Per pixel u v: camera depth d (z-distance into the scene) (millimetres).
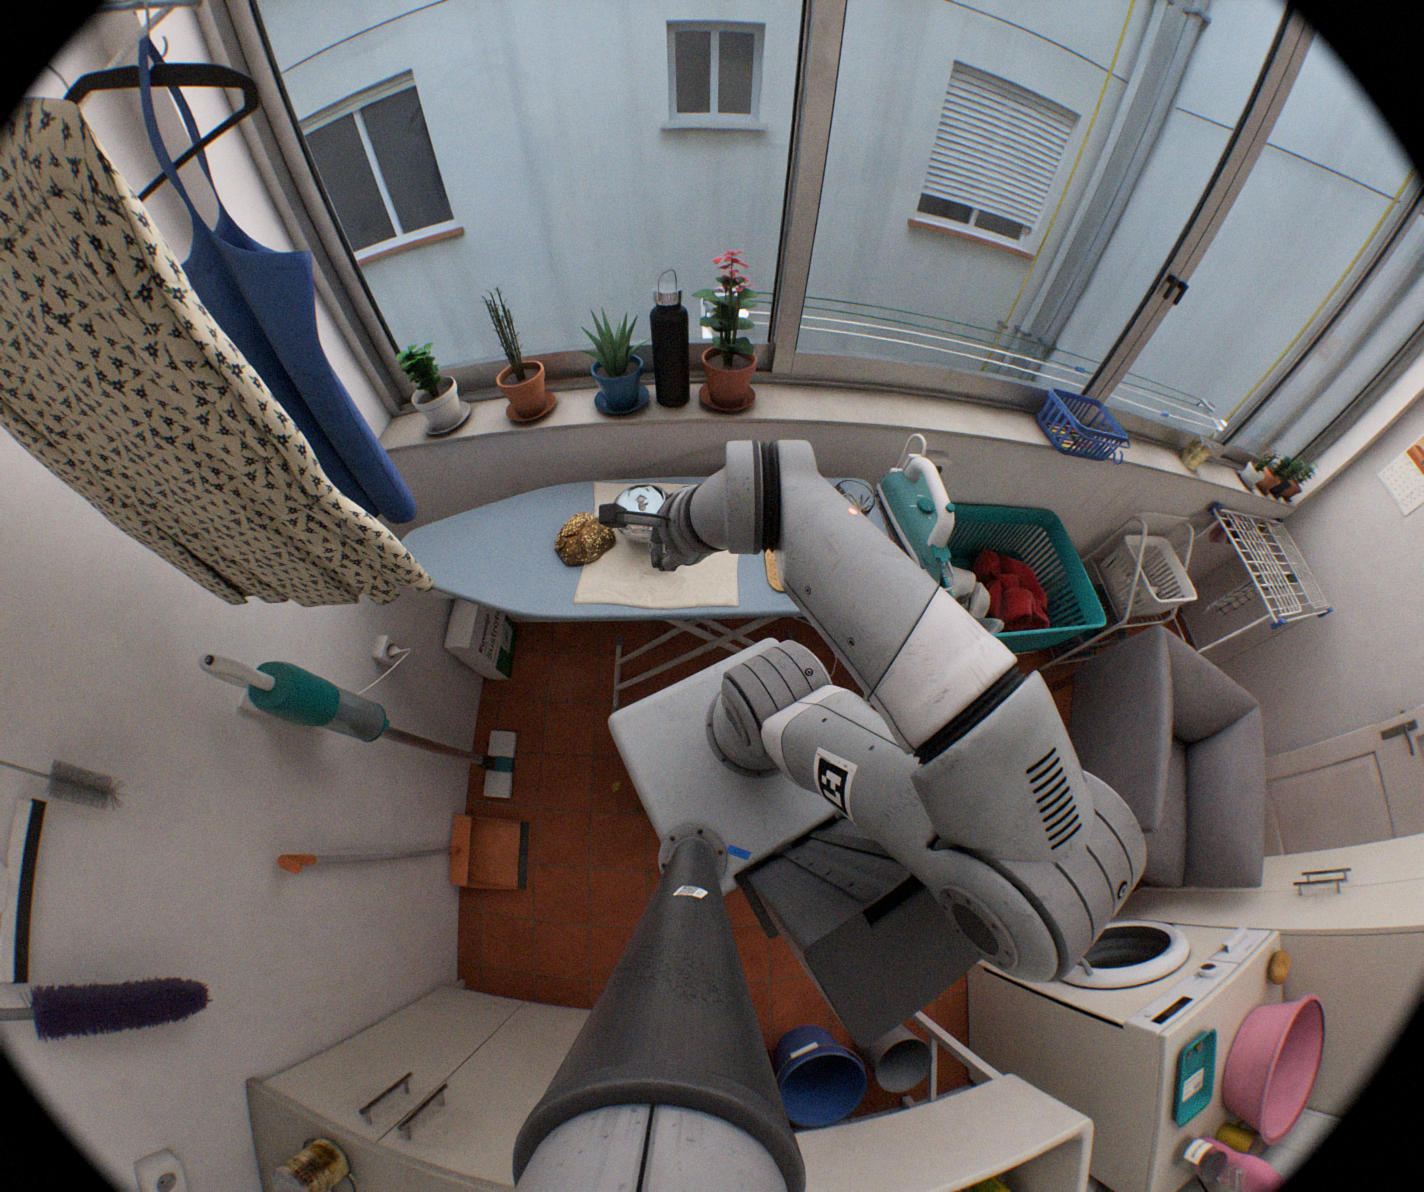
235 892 390
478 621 1330
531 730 1461
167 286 94
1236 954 317
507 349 675
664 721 564
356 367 708
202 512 254
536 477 955
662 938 116
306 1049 367
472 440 833
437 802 1136
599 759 1414
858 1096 654
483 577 749
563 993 990
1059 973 92
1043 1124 259
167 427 174
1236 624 1263
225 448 199
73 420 115
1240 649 1228
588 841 1267
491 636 1412
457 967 1000
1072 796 114
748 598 725
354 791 783
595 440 866
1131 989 453
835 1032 912
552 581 744
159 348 119
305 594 420
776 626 1679
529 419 789
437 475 915
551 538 793
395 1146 242
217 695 458
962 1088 718
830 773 261
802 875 346
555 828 1285
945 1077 763
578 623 1687
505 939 1073
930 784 145
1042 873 107
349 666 831
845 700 314
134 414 145
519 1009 835
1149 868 745
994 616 1073
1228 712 738
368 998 597
